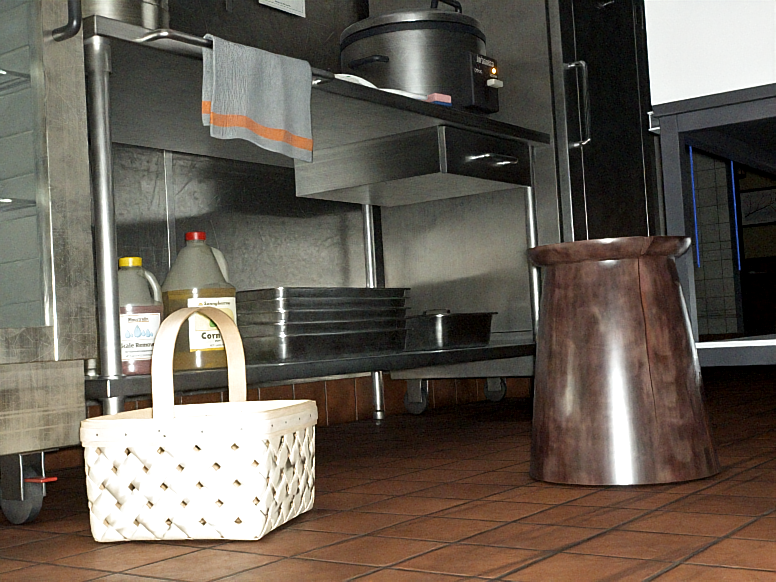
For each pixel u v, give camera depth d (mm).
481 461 2294
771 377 4764
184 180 3053
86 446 1565
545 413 1932
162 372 1517
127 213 2873
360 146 3015
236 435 1499
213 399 3072
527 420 3249
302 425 1655
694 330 2374
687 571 1191
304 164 3143
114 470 1676
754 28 2271
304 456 1681
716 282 8613
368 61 3033
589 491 1798
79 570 1389
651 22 2404
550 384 1925
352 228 3680
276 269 3344
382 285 3798
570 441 1872
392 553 1379
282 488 1581
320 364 2356
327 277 3548
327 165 3089
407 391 3741
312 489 1737
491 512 1645
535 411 1979
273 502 1549
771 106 2264
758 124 2574
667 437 1832
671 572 1190
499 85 3086
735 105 2308
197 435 1499
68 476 2468
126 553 1486
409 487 1965
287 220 3405
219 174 3170
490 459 2321
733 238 8526
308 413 1686
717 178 8612
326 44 3639
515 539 1424
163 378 1516
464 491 1877
